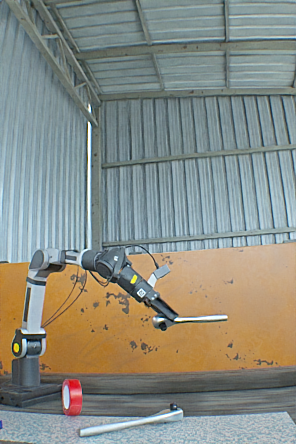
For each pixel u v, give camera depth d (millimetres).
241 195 5484
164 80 5727
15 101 3749
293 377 1195
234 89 5727
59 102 4871
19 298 1704
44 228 4265
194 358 1520
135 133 5949
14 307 1699
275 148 5457
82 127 5815
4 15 3532
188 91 5851
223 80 5637
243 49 4675
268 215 5328
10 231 3489
